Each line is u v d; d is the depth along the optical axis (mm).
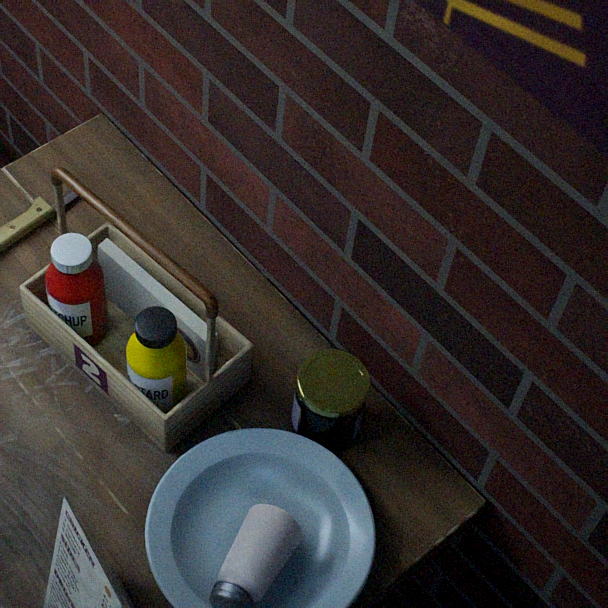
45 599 1165
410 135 1052
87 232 1435
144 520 1238
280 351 1360
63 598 1112
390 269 1195
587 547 1174
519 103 921
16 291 1383
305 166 1221
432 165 1050
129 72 1429
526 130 930
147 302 1306
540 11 852
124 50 1409
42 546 1216
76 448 1279
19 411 1299
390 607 1654
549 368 1069
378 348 1298
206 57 1265
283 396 1328
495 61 916
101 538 1225
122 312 1369
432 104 1006
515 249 1019
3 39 1692
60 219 1276
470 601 1444
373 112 1078
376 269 1216
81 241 1241
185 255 1425
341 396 1232
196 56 1280
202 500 1242
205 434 1297
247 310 1388
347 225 1216
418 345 1228
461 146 1004
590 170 898
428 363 1231
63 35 1523
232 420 1309
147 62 1378
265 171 1292
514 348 1096
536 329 1054
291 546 1183
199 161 1405
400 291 1201
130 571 1208
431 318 1182
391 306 1230
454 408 1237
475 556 1373
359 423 1275
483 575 1381
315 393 1232
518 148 949
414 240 1134
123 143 1515
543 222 972
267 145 1260
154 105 1422
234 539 1229
